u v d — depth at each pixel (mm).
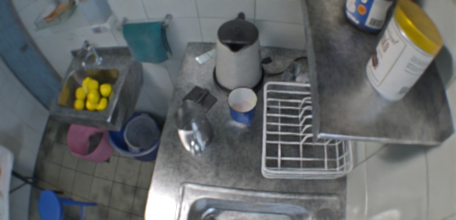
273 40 874
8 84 1194
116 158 1640
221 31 648
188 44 928
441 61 244
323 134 264
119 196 1507
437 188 233
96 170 1597
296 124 725
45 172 1580
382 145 467
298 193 647
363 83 294
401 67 225
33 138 1608
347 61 312
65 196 1490
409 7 193
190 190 667
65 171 1590
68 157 1647
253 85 780
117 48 983
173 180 684
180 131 641
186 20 830
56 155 1656
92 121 887
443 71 241
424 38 170
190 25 852
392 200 378
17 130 1367
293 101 765
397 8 194
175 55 1022
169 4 762
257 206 689
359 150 597
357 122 268
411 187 318
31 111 1568
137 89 1136
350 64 309
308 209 624
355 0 309
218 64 729
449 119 226
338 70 304
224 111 782
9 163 861
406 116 267
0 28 716
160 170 699
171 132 756
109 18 776
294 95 799
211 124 763
